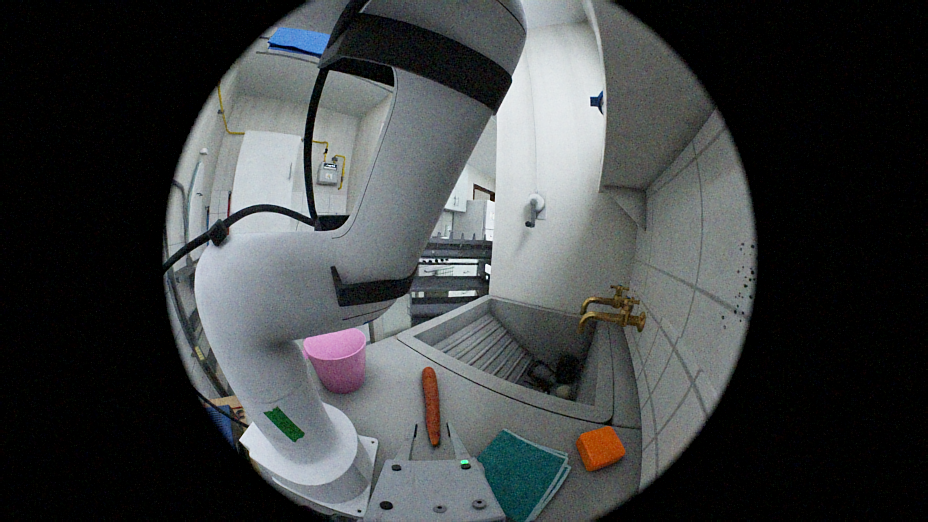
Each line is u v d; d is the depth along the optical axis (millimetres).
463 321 707
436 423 219
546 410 255
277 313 78
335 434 118
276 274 80
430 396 270
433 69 55
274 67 541
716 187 87
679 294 195
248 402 53
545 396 287
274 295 77
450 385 328
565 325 677
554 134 682
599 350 414
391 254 112
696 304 135
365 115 1655
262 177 884
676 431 62
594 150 594
